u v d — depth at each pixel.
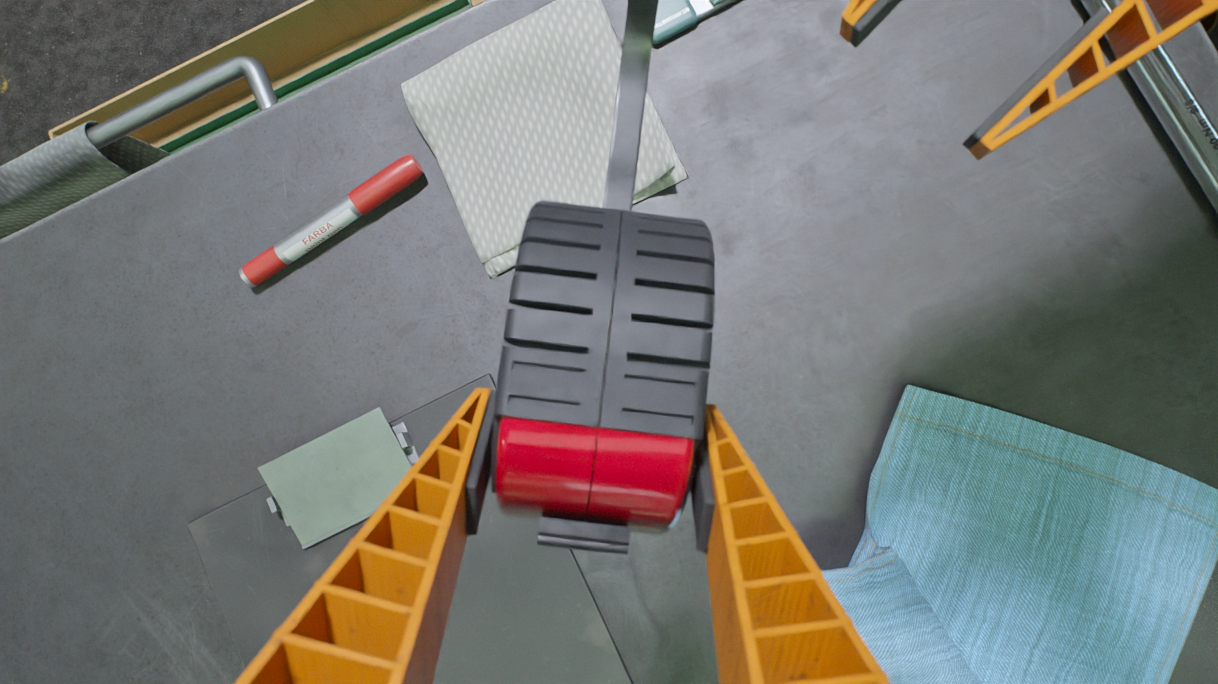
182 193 0.563
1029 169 0.496
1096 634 0.457
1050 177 0.494
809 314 0.505
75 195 0.671
